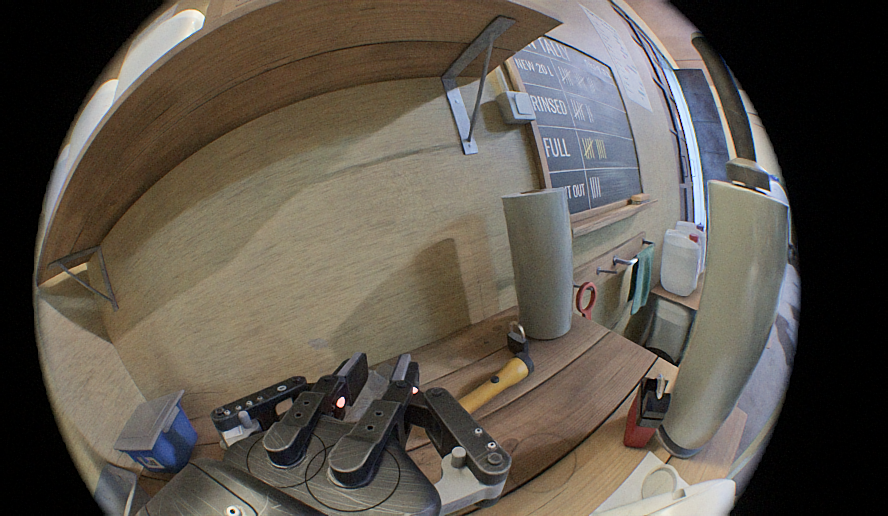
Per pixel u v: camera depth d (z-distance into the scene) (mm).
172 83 76
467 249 456
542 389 290
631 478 117
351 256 398
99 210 110
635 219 628
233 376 386
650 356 240
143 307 275
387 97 328
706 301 90
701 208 1425
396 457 68
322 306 407
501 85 357
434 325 484
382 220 395
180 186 256
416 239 422
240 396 402
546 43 334
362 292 422
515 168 435
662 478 88
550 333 372
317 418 85
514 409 277
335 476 54
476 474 61
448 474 65
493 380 297
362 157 353
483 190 430
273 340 396
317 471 58
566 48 348
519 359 315
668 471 88
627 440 151
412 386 113
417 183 393
